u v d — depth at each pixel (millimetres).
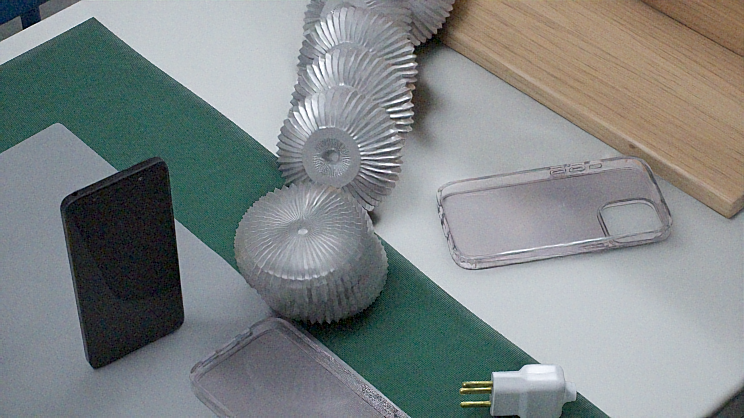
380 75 1159
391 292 1111
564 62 1255
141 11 1325
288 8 1328
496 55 1261
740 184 1163
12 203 1169
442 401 1047
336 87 1161
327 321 1081
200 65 1278
